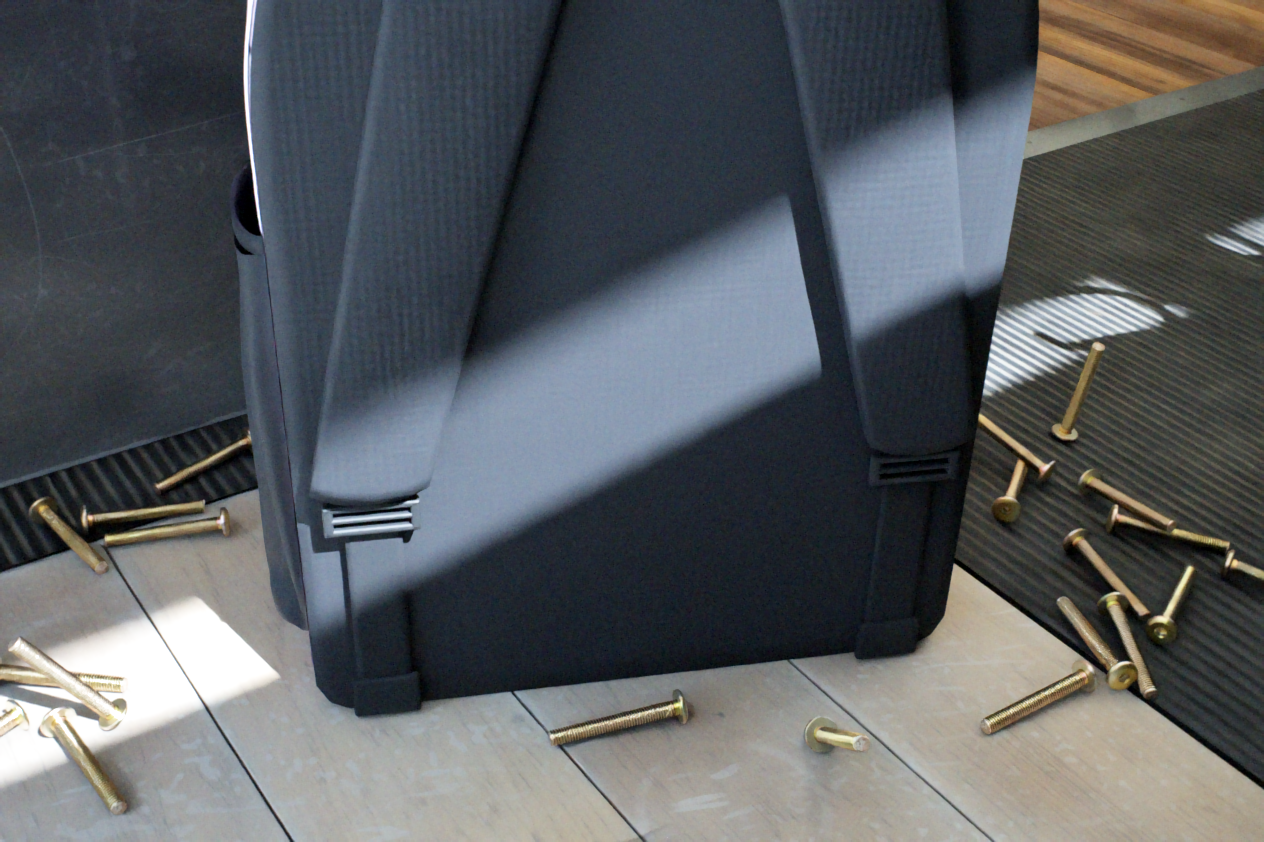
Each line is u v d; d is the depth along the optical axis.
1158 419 0.926
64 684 0.661
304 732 0.684
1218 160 1.273
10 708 0.676
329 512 0.623
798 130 0.582
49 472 0.846
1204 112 1.366
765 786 0.663
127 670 0.715
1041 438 0.905
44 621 0.742
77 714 0.689
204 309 0.855
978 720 0.701
